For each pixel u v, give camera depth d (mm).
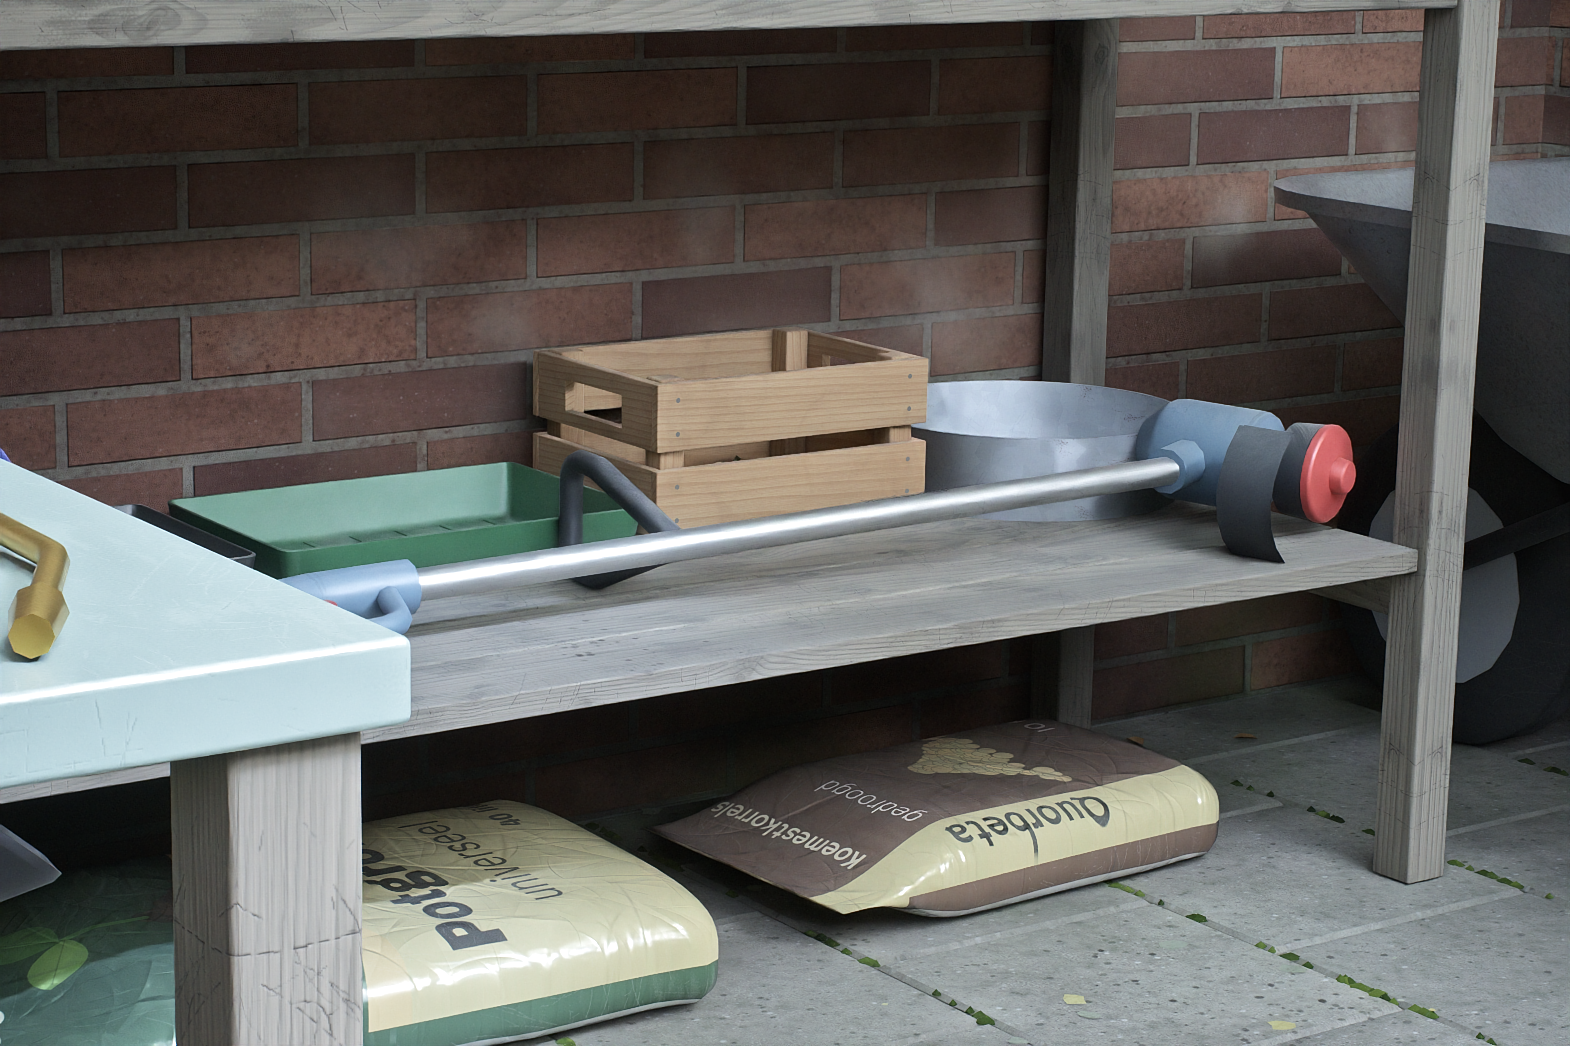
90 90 2640
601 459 2623
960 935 2760
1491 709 3281
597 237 2939
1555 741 3370
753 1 2344
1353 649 3594
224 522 2744
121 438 2711
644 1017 2562
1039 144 3210
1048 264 3218
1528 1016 2603
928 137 3131
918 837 2767
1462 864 2972
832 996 2615
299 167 2758
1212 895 2874
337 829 903
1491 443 3252
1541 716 3254
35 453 2670
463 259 2865
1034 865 2809
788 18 2364
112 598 929
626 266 2962
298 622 906
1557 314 2864
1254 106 3363
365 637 892
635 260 2967
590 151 2918
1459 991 2654
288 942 901
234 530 2611
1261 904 2853
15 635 857
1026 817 2821
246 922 892
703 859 2952
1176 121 3306
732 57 2986
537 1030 2478
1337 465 2847
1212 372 3398
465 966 2436
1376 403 3544
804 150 3051
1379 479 3370
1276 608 3515
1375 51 3446
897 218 3128
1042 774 2918
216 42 2114
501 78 2853
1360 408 3531
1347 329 3498
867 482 2866
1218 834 3044
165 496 2744
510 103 2863
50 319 2656
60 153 2635
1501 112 3570
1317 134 3420
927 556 2790
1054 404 3199
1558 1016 2604
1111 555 2806
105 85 2646
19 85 2605
